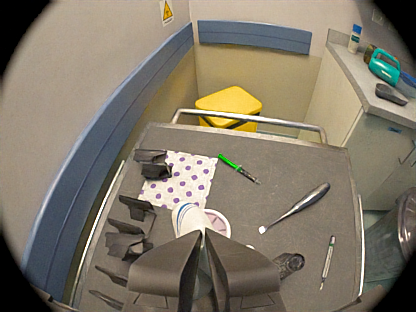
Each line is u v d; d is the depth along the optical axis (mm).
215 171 468
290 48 920
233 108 1057
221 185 445
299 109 1257
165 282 58
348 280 278
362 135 594
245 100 1098
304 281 299
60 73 291
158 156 426
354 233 342
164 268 64
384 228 669
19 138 222
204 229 126
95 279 307
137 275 59
